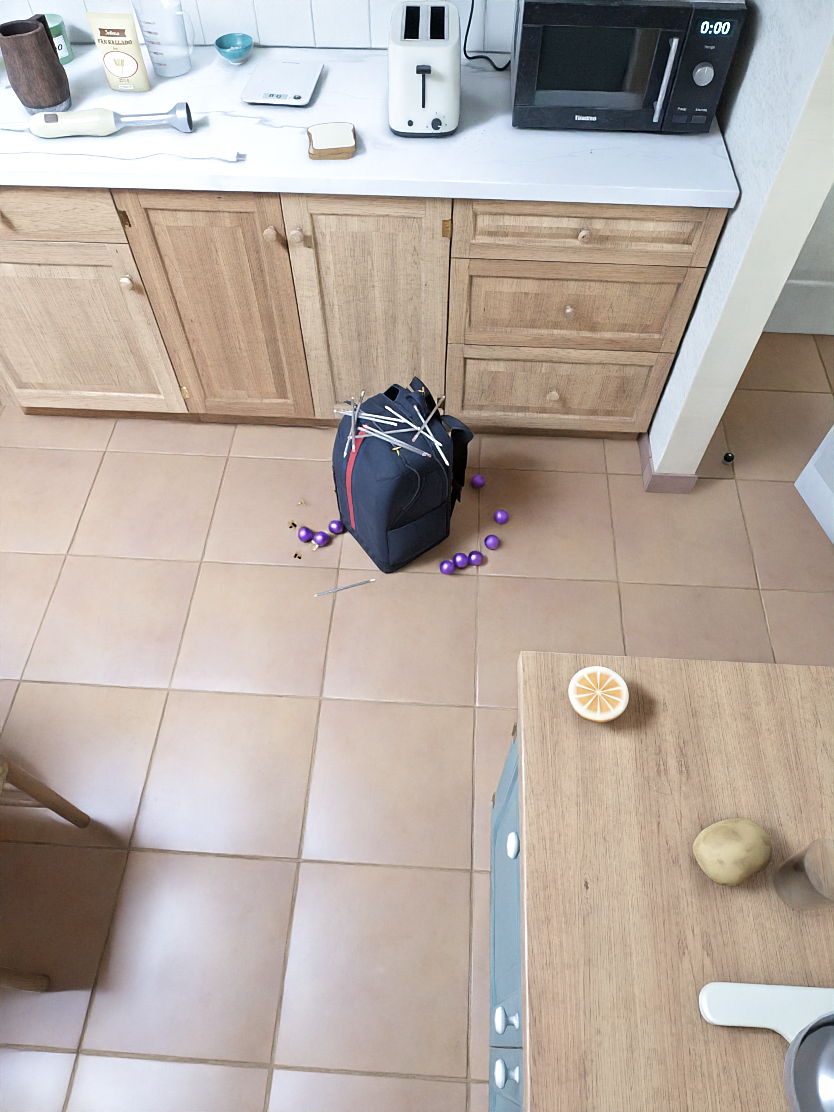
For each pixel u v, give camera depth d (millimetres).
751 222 1595
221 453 2406
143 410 2364
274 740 1889
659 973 817
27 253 1901
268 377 2217
